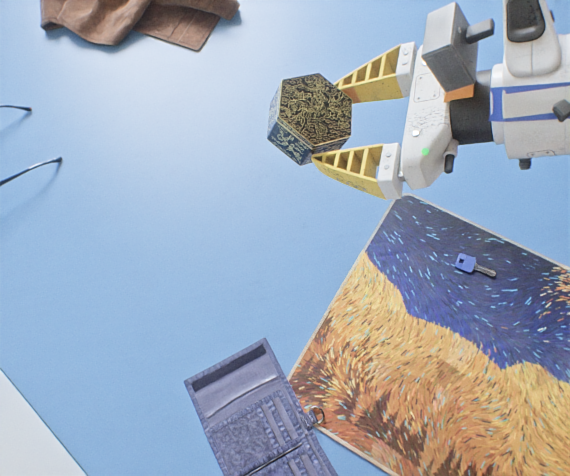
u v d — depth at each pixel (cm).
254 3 82.9
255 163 71.2
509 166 69.6
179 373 60.2
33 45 81.0
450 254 64.6
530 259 64.0
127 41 80.7
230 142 72.7
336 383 58.9
